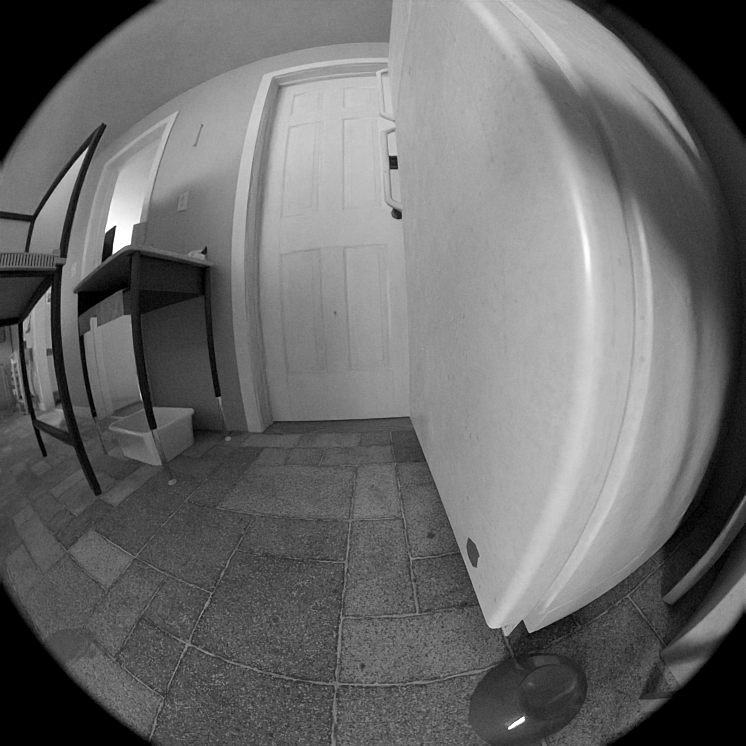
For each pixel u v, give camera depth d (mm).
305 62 613
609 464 113
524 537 145
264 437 974
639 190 74
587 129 67
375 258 1001
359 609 288
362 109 815
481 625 230
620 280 88
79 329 484
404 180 581
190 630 169
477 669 154
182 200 785
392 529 486
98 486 393
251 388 982
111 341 1190
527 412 160
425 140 316
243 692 97
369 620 266
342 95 782
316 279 1015
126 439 621
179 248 847
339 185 921
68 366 907
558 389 124
